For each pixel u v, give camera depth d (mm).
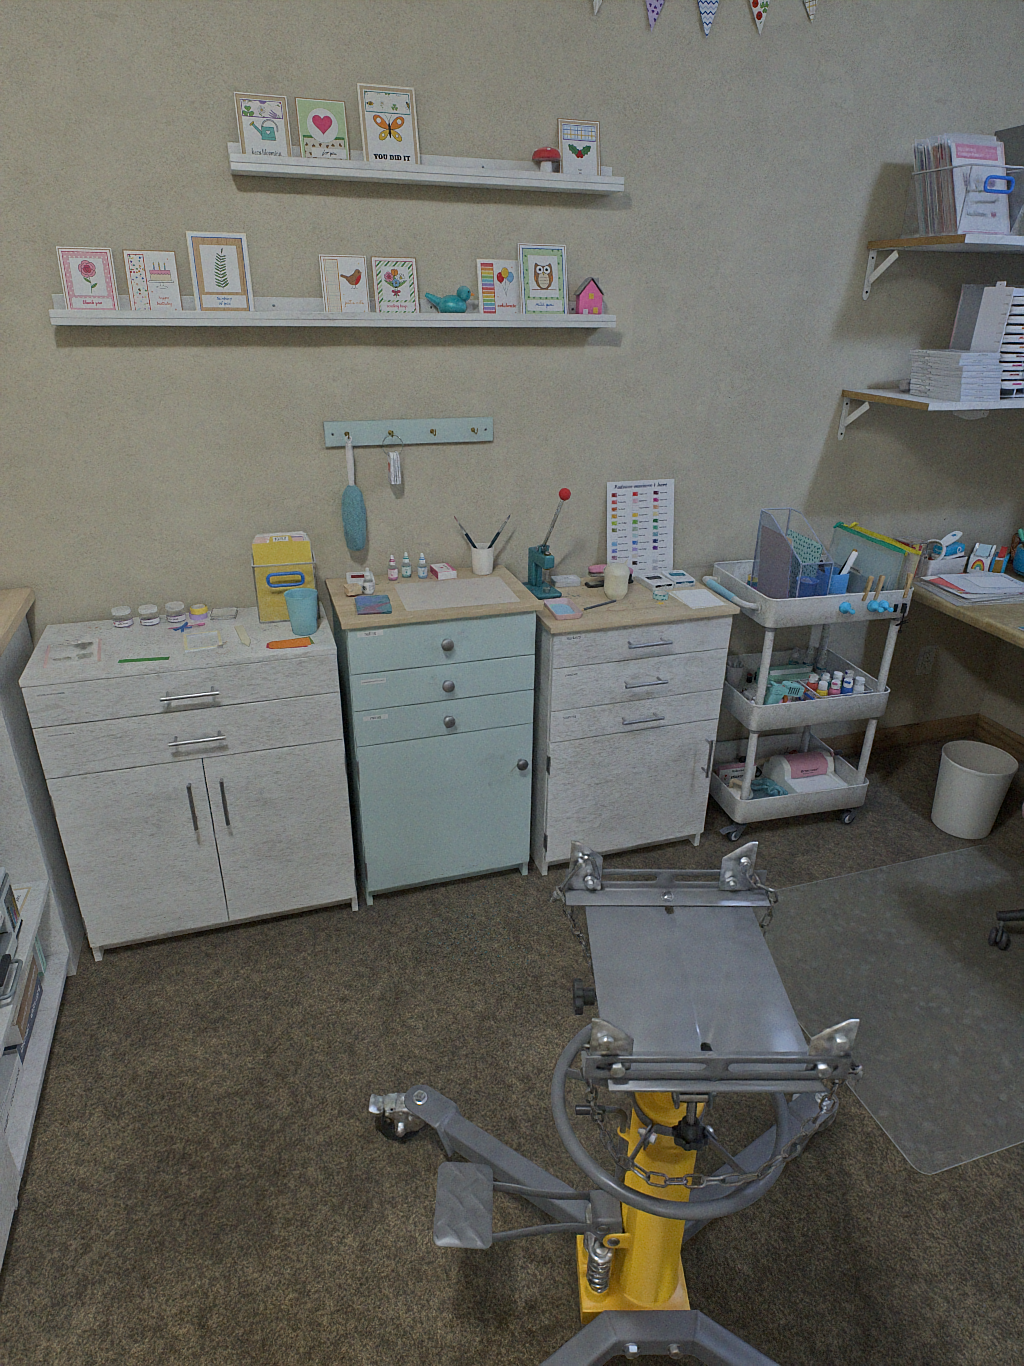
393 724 2096
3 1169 1458
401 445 2158
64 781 1882
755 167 2145
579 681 2194
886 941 2228
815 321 2373
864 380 2501
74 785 1893
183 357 1923
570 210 2050
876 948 2203
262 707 1956
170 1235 1508
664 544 2487
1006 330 2227
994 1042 1929
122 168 1745
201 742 1908
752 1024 1018
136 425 1951
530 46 1881
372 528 2225
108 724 1860
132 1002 2000
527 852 2404
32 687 1776
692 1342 1284
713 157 2103
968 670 3157
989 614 2460
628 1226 1286
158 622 2072
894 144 2232
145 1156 1645
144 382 1920
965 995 2058
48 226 1747
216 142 1776
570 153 1982
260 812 2069
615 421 2312
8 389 1844
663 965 1106
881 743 3157
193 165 1781
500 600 2090
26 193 1714
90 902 2027
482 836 2330
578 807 2371
